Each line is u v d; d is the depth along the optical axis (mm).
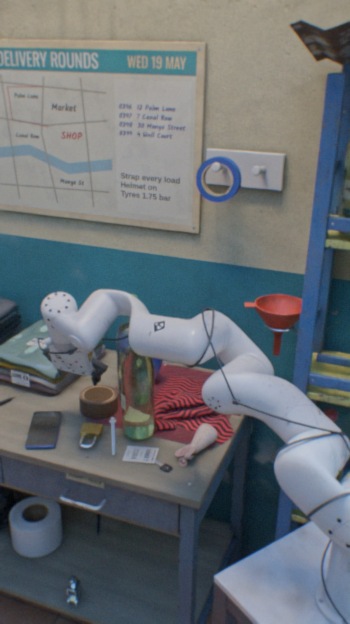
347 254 1568
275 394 1067
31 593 1749
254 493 1976
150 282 1811
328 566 1141
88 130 1680
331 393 1462
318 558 1270
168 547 1914
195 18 1480
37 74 1670
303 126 1486
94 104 1645
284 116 1493
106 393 1642
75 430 1534
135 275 1820
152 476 1376
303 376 1446
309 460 982
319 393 1461
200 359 1139
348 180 1270
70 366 1470
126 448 1469
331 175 1246
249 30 1447
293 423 1012
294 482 995
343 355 1639
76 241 1848
